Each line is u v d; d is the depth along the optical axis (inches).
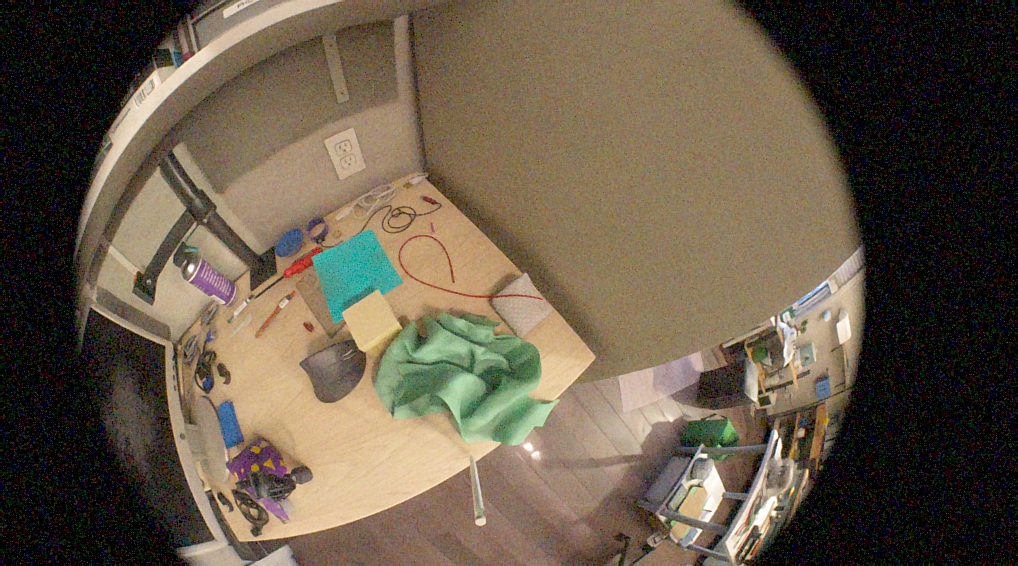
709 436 21.66
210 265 10.63
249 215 12.71
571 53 4.70
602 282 10.99
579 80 5.44
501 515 26.36
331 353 10.44
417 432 10.65
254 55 2.99
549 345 13.19
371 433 10.40
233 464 5.62
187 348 9.96
